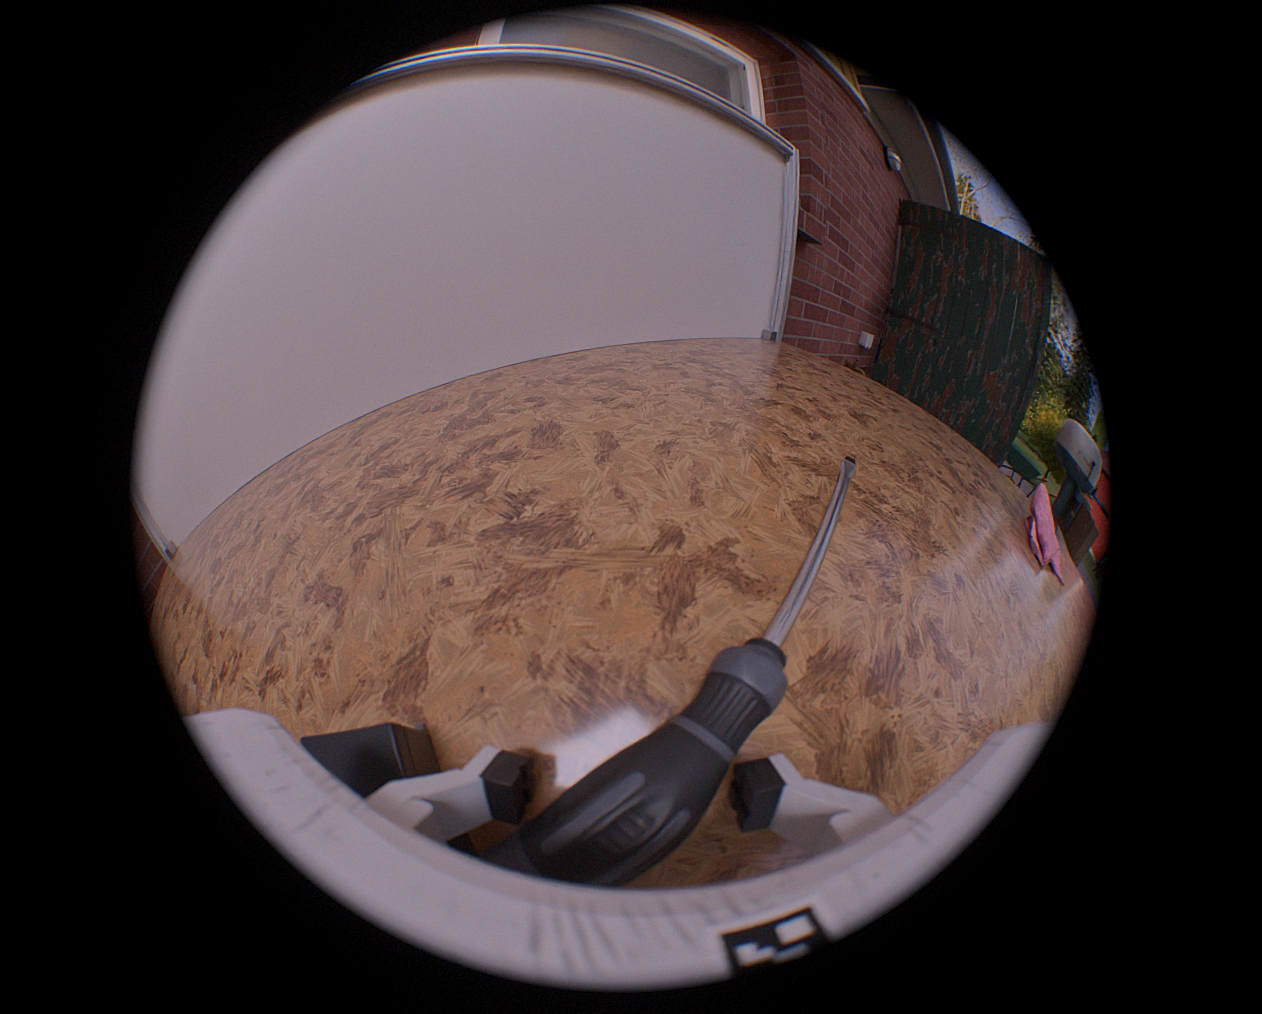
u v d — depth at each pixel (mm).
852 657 90
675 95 152
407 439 235
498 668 95
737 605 116
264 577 102
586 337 432
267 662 62
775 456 205
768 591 120
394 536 144
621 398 280
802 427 246
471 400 295
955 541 128
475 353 357
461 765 64
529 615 114
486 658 98
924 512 154
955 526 140
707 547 141
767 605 115
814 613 109
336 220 119
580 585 126
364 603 108
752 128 217
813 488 176
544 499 169
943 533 136
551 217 279
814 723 73
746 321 579
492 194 218
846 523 150
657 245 376
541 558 137
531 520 156
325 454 230
